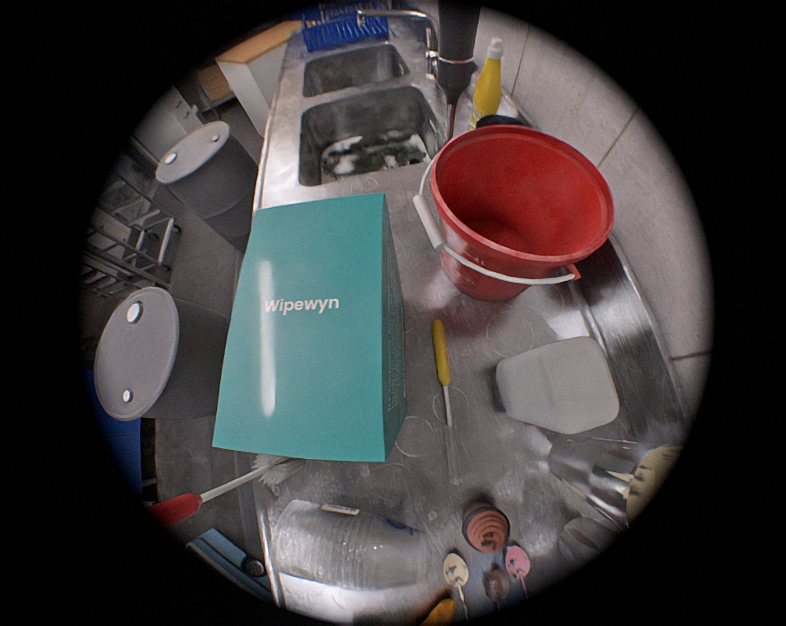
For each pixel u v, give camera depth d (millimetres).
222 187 1036
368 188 503
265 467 258
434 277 419
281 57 1335
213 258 1628
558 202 319
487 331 379
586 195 268
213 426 1229
